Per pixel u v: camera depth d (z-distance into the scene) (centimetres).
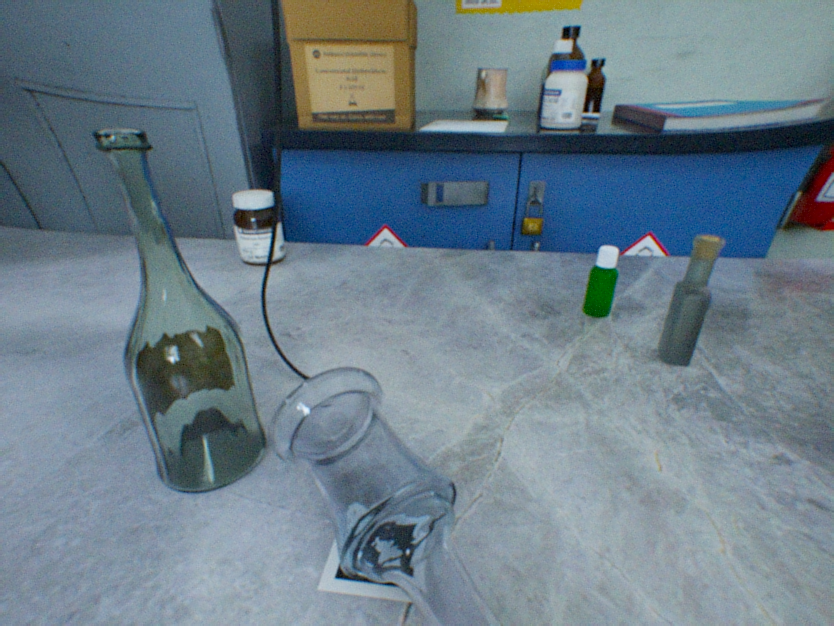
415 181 89.0
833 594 30.0
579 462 37.9
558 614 27.5
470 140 81.8
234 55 84.4
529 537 31.9
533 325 58.1
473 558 30.5
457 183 87.0
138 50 82.9
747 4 111.2
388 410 43.6
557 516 33.4
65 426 42.0
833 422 42.8
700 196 85.3
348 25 79.5
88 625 27.8
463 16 115.1
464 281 70.3
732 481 36.4
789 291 66.8
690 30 113.1
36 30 84.2
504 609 27.7
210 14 79.0
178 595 28.7
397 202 91.3
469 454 38.6
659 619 27.5
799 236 132.2
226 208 94.5
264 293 46.4
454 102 124.2
